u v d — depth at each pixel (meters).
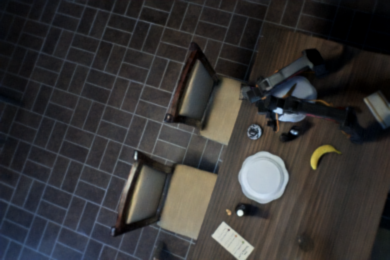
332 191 1.717
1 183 2.869
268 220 1.747
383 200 1.672
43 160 2.837
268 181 1.748
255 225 1.754
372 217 1.668
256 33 2.699
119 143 2.749
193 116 1.955
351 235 1.672
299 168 1.761
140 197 1.815
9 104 2.973
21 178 2.846
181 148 2.657
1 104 2.987
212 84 2.081
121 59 2.860
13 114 2.952
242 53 2.692
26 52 3.026
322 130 1.771
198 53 1.814
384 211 2.350
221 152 2.600
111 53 2.884
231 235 1.763
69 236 2.699
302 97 1.793
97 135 2.791
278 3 2.706
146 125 2.734
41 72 2.969
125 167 2.709
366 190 1.691
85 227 2.688
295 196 1.743
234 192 1.797
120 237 2.629
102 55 2.896
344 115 1.360
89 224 2.686
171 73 2.766
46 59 2.981
